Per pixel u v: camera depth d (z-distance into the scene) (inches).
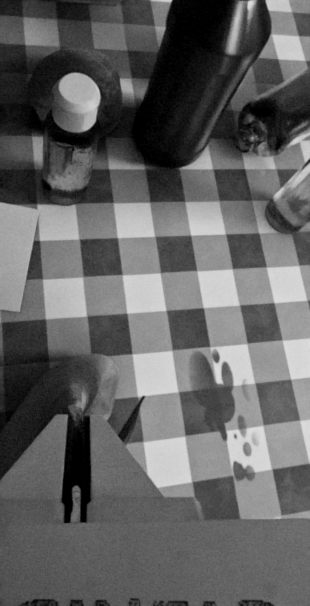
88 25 23.34
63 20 23.13
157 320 19.42
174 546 3.04
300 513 18.22
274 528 3.24
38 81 19.79
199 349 19.41
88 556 2.93
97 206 20.44
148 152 20.99
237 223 21.61
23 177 20.16
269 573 2.91
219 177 22.17
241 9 14.77
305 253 21.86
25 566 2.84
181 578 2.84
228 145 22.84
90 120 15.61
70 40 22.85
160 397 18.49
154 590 2.75
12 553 2.91
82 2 23.58
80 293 19.11
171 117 18.66
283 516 18.06
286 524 3.28
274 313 20.60
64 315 18.71
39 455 4.83
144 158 21.66
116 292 19.43
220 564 2.94
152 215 20.85
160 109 18.71
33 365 17.89
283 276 21.25
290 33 26.00
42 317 18.51
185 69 16.48
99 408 17.68
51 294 18.86
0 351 17.80
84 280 19.31
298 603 2.74
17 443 9.06
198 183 21.84
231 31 15.06
